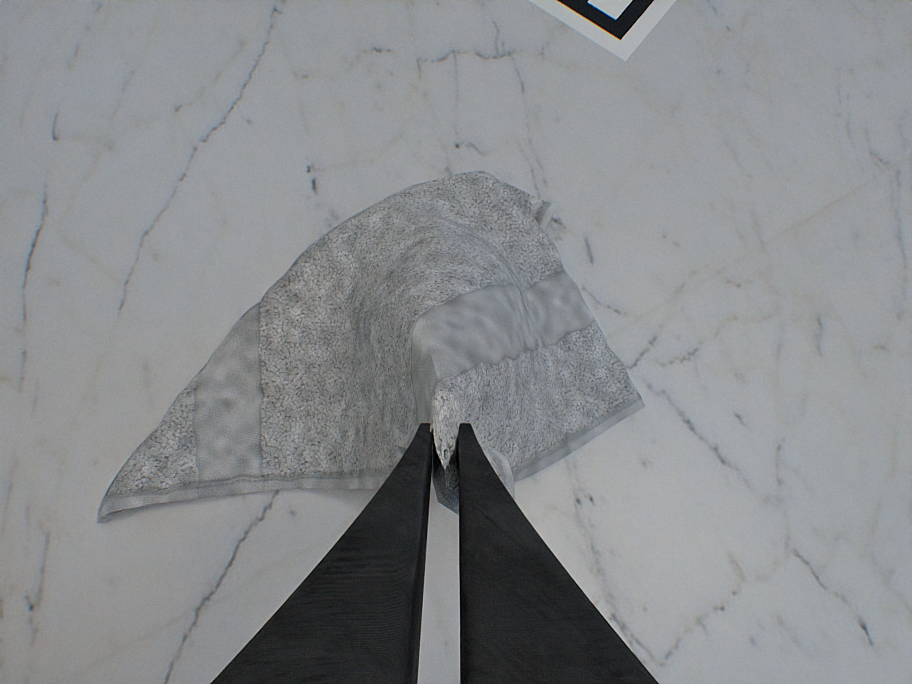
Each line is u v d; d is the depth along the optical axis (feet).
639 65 1.320
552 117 1.287
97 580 1.060
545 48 1.329
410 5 1.355
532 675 0.341
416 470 0.564
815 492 1.101
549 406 1.004
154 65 1.315
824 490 1.102
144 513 1.087
